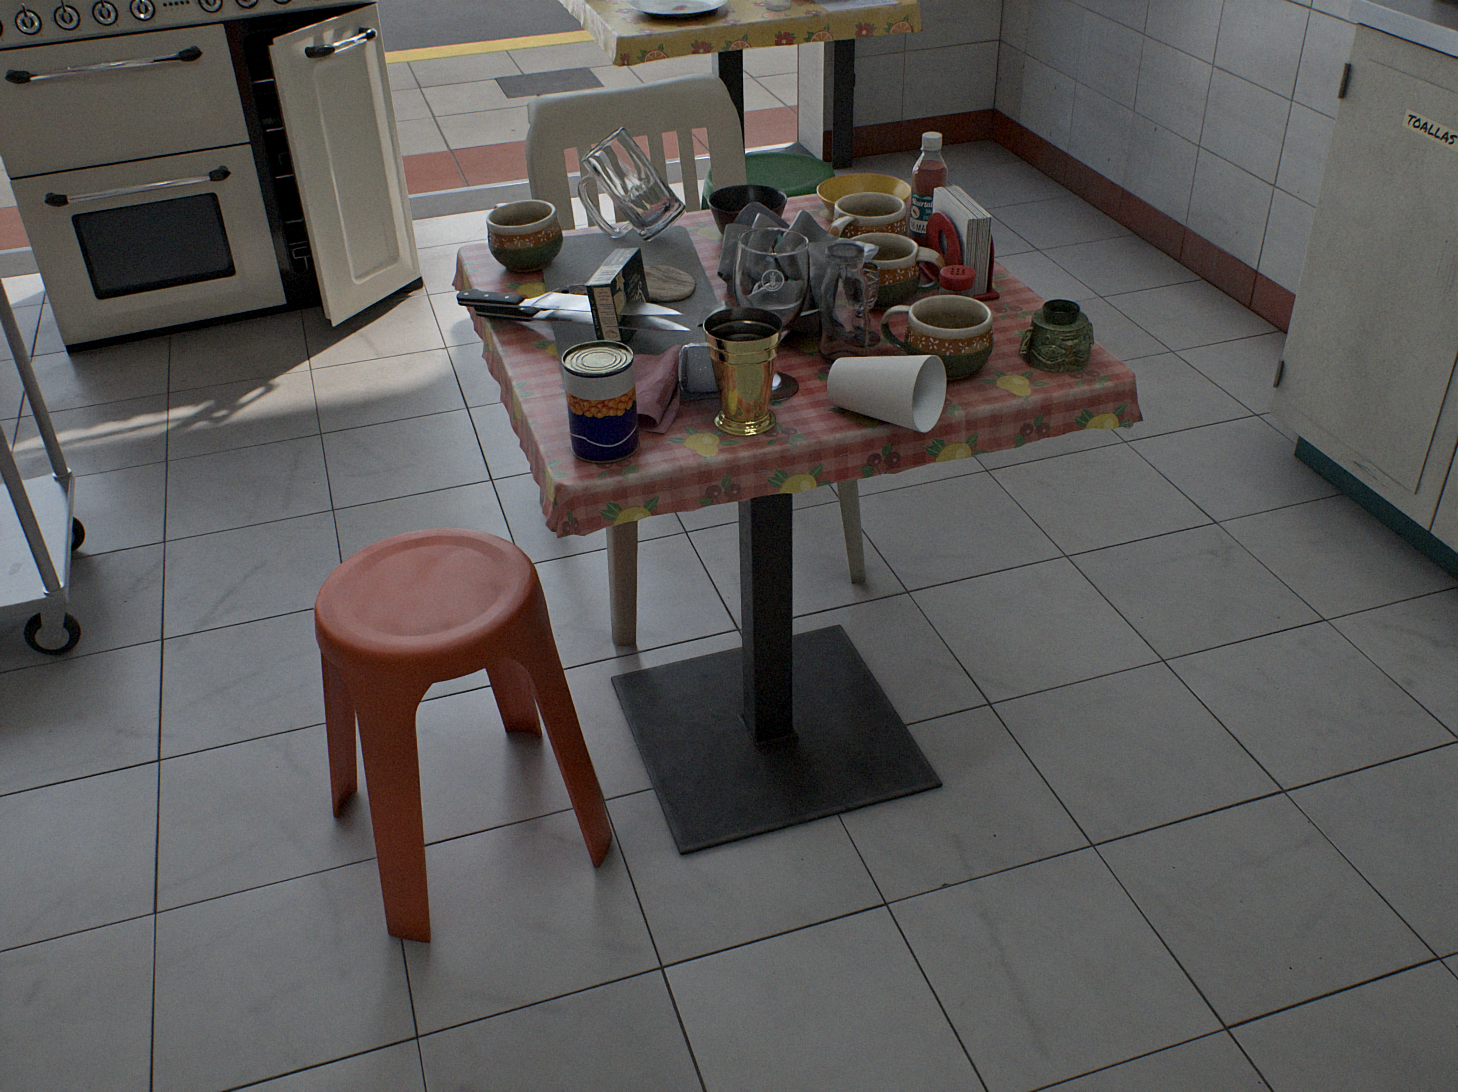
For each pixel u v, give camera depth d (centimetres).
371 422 309.2
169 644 245.0
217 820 209.1
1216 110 342.0
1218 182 346.8
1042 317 163.0
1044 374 162.1
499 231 185.9
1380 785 208.5
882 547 263.7
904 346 162.1
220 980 184.8
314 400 318.6
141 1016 180.3
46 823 209.6
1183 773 211.7
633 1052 173.9
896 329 172.9
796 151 450.5
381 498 282.9
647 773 214.9
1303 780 209.8
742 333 153.0
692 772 213.7
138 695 233.7
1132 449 290.8
